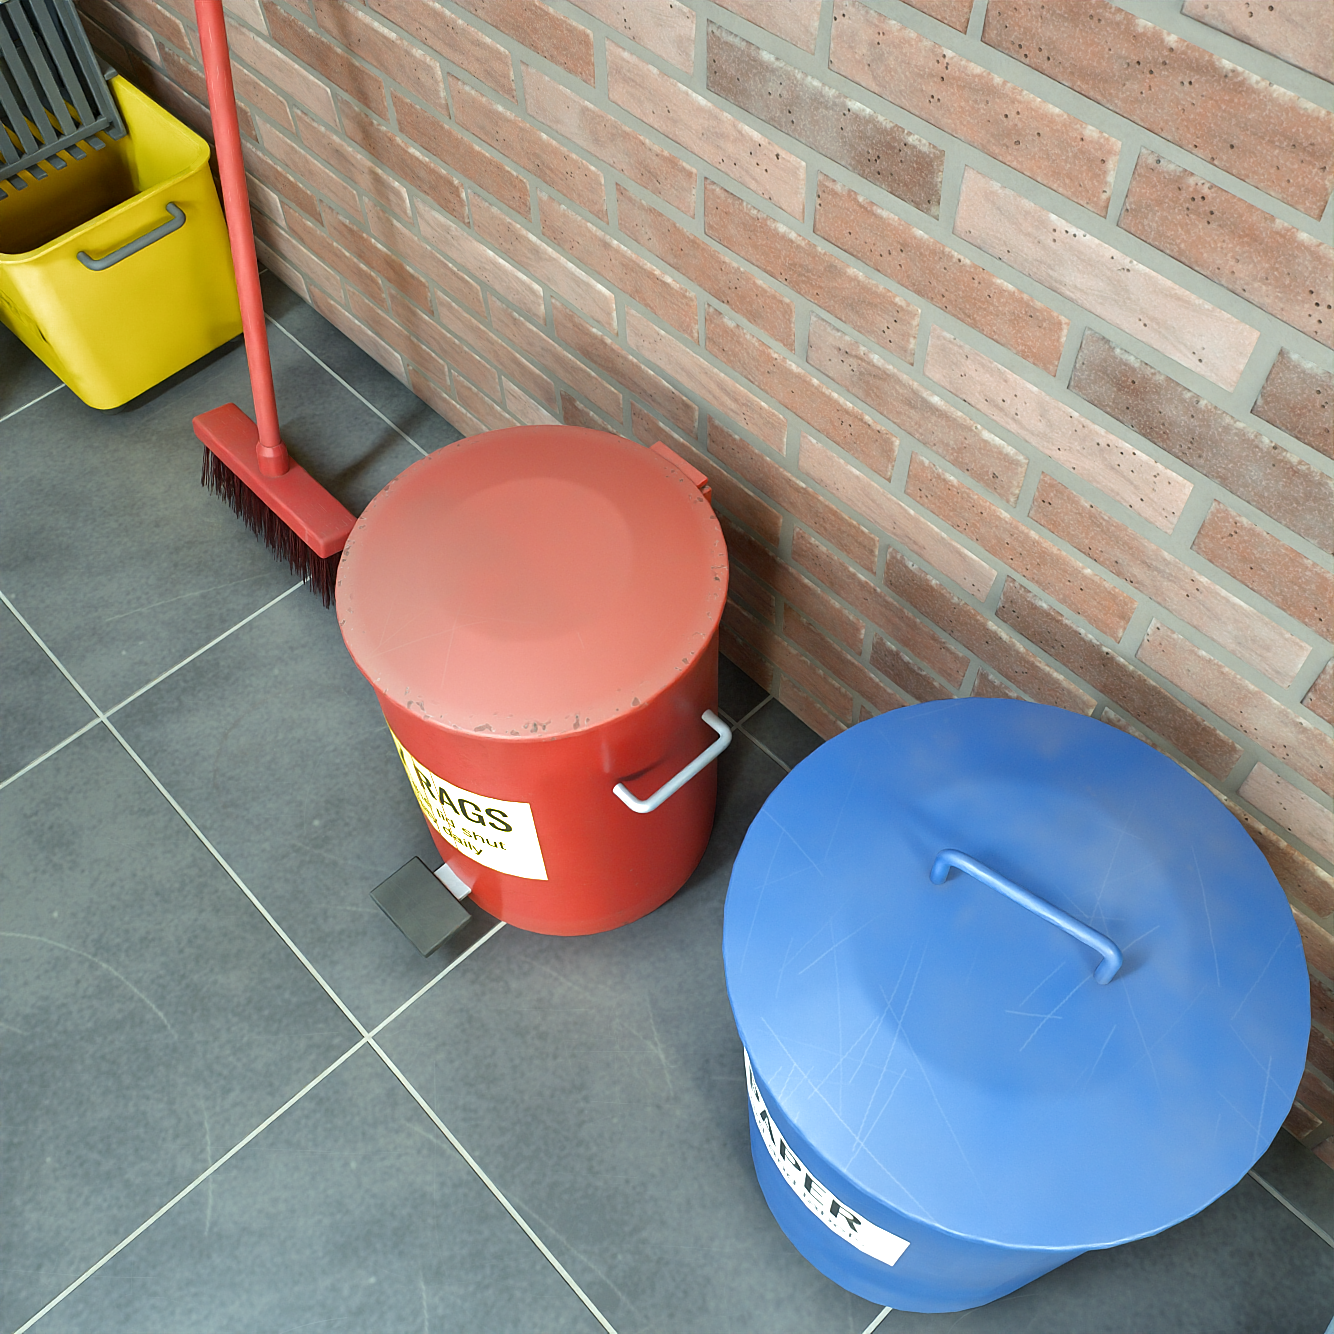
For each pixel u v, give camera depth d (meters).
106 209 1.928
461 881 1.312
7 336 1.828
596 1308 1.141
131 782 1.436
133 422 1.731
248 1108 1.241
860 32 0.799
